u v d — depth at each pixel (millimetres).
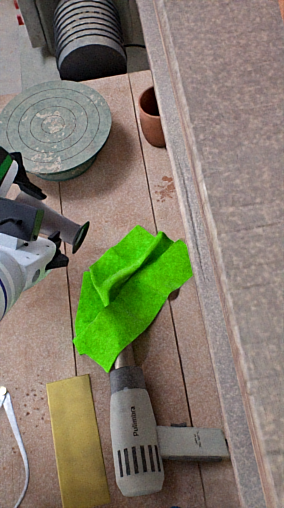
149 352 1036
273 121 255
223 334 564
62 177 1223
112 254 1122
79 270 1127
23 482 952
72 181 1228
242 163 246
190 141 258
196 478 931
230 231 232
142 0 799
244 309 216
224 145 252
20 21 1561
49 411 1003
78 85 1234
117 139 1270
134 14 1654
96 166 1241
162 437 920
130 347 1000
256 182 241
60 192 1219
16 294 733
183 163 663
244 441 515
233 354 226
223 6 292
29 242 820
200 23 288
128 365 979
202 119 260
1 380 1037
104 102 1205
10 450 978
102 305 1084
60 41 1387
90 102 1208
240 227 232
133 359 993
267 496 197
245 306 216
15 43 2730
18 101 1228
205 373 1010
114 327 1019
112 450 963
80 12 1374
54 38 1431
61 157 1147
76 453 963
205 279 593
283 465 189
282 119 256
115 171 1230
